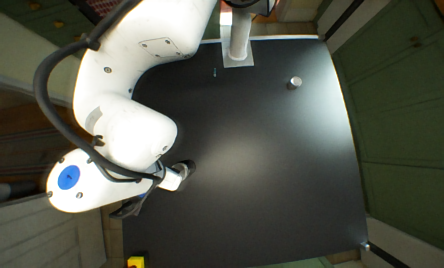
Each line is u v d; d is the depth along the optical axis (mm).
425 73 609
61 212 869
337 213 515
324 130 574
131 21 100
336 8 1107
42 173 1248
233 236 509
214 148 568
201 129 582
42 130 1327
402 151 775
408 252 689
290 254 493
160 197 537
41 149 1290
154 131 127
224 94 607
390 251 799
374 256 916
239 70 627
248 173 549
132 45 126
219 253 499
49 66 78
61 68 997
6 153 1289
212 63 635
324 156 555
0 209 572
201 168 555
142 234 514
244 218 520
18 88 719
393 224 818
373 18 824
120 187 123
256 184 541
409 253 683
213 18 959
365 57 951
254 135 574
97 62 124
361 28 929
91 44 105
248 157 559
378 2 762
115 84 152
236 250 500
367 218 994
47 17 722
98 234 1100
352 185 532
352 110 1134
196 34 128
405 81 715
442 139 570
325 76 618
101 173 106
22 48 733
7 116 1373
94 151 101
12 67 687
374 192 972
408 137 735
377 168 938
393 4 684
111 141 117
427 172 630
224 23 1511
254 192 536
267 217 519
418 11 584
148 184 181
